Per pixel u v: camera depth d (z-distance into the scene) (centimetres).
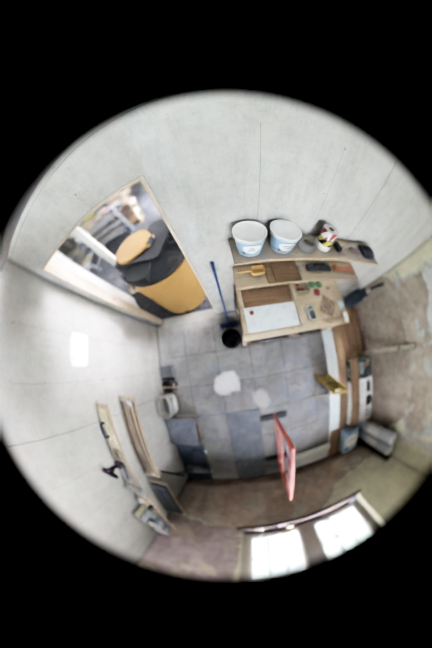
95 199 23.8
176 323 231.4
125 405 115.8
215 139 15.8
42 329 43.4
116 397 114.9
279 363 205.1
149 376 187.3
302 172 28.6
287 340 208.8
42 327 43.4
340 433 167.1
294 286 137.9
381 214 30.9
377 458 80.4
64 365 62.2
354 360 173.6
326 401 185.9
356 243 69.0
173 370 219.4
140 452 106.5
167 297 167.4
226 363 213.5
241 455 186.3
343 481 85.8
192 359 219.6
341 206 41.9
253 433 191.5
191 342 223.8
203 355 218.8
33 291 31.4
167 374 219.8
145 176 26.0
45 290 43.6
